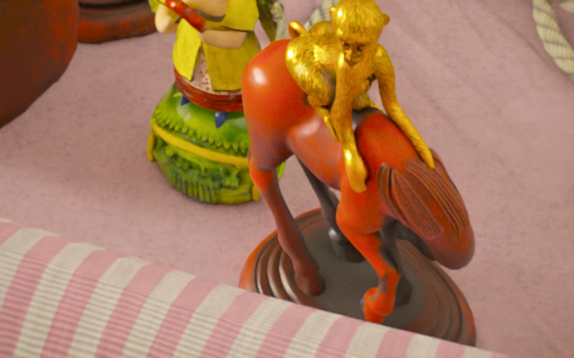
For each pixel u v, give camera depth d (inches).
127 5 29.17
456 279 26.05
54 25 27.67
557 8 30.03
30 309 12.96
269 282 25.18
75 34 28.22
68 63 28.40
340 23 20.17
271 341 12.89
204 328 12.95
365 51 20.47
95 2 29.02
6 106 27.70
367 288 24.88
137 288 13.20
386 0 30.03
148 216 26.72
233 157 25.94
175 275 13.63
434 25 29.64
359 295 24.79
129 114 28.17
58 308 12.99
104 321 12.95
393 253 23.99
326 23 21.59
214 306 13.17
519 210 26.98
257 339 12.90
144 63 28.96
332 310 24.61
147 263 13.96
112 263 13.53
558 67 29.07
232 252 26.30
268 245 25.81
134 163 27.45
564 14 29.93
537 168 27.57
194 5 23.87
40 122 28.01
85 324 12.91
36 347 12.83
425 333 24.37
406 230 24.03
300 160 24.58
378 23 20.17
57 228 26.50
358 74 20.62
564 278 26.07
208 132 25.86
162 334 12.90
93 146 27.67
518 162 27.65
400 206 21.53
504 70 29.01
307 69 21.28
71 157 27.50
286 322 13.13
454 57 29.18
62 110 28.18
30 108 28.22
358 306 24.66
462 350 13.13
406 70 28.98
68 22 27.91
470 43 29.41
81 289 13.13
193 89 25.42
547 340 25.28
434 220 21.68
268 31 25.06
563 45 28.87
